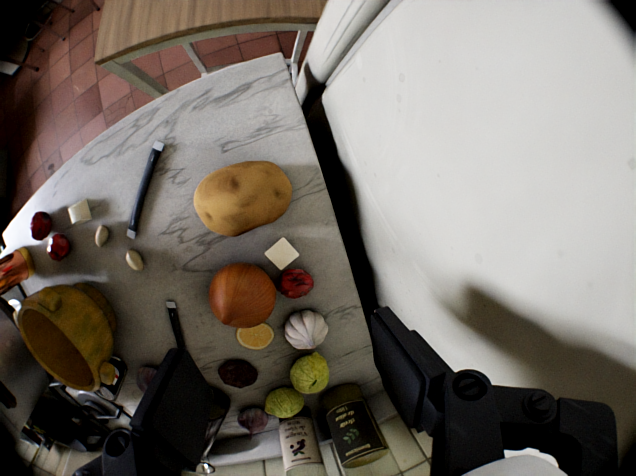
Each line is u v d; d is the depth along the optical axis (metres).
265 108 0.196
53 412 0.182
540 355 0.063
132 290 0.214
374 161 0.166
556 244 0.051
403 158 0.127
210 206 0.169
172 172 0.191
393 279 0.223
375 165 0.167
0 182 0.415
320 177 0.232
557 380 0.052
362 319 0.309
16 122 0.402
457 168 0.088
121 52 0.161
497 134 0.060
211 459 0.297
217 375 0.283
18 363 0.101
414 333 0.073
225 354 0.274
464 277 0.110
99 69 0.576
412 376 0.051
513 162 0.058
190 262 0.225
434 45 0.063
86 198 0.166
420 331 0.196
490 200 0.076
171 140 0.181
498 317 0.089
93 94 0.618
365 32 0.109
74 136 0.651
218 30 0.205
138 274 0.211
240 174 0.173
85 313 0.149
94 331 0.151
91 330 0.147
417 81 0.084
